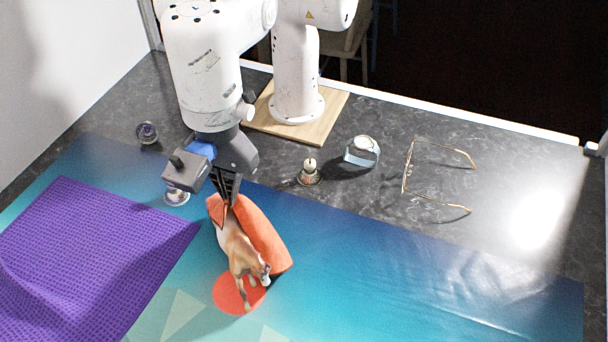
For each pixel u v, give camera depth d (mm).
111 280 808
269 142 1029
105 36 1094
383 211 903
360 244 853
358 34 2045
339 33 2051
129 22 1156
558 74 2585
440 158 992
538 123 2330
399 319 759
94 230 877
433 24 2928
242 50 533
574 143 1022
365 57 2359
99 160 997
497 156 994
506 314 763
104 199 925
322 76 2596
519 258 832
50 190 941
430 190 936
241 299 785
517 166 975
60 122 1040
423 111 1090
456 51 2737
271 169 977
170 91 1148
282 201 920
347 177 960
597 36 2823
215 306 777
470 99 2455
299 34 916
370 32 2877
